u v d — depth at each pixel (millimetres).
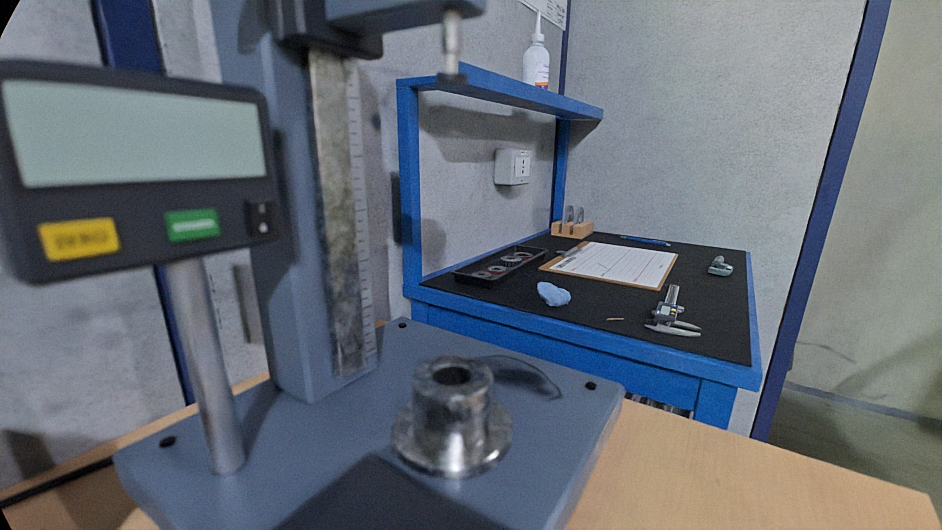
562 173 1232
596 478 369
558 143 1216
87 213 199
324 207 340
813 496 354
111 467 366
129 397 408
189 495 281
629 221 1203
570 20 1149
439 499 262
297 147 321
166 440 326
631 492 354
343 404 385
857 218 1814
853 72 871
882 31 832
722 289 732
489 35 830
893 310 1826
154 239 224
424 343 511
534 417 374
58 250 190
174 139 223
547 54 819
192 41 400
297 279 343
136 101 207
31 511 315
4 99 167
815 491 360
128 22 356
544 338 615
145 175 215
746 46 957
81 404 376
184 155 229
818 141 931
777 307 1056
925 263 1732
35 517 310
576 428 361
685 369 500
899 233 1753
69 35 327
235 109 247
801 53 910
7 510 310
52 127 183
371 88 599
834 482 370
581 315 600
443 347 502
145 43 369
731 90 994
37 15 307
